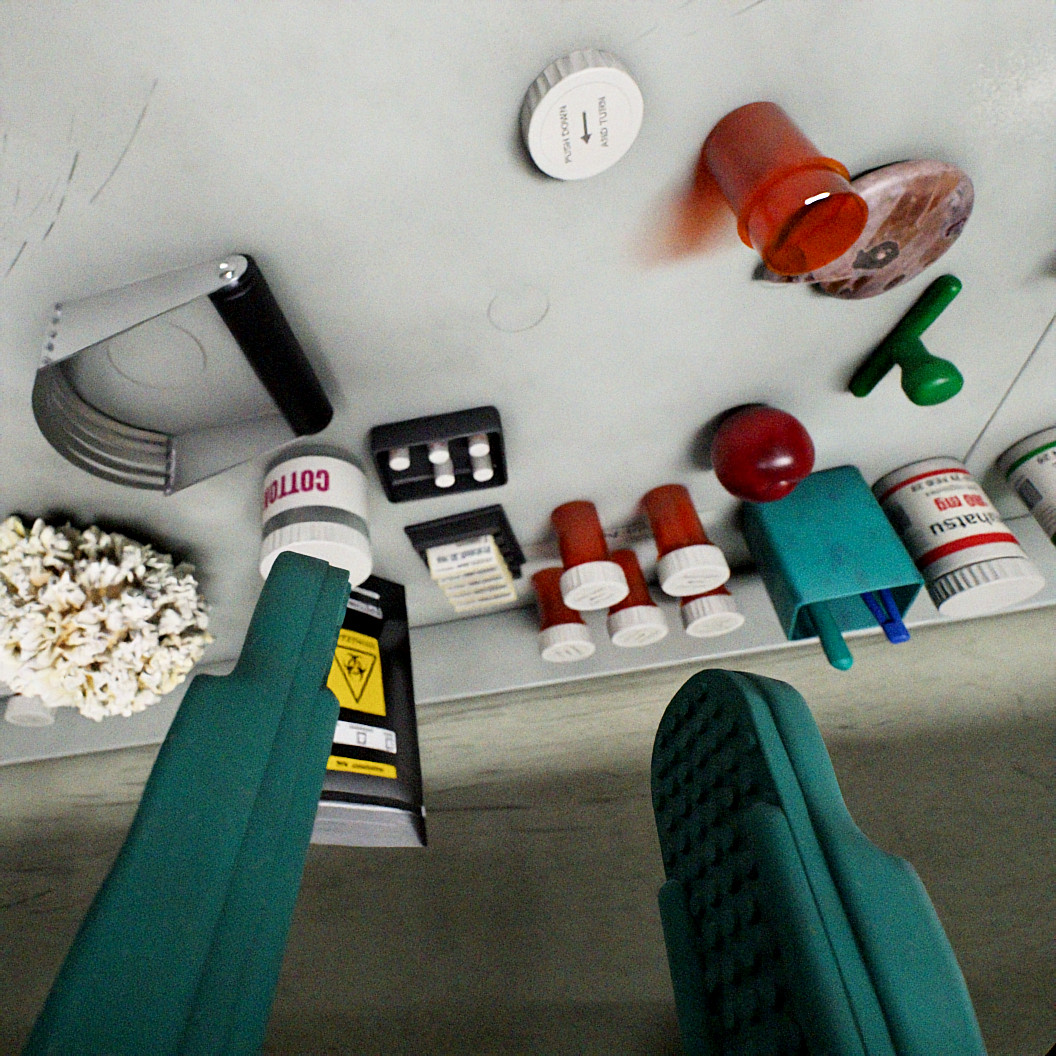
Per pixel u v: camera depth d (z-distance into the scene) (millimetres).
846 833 76
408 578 622
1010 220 339
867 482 528
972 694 534
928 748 524
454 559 537
